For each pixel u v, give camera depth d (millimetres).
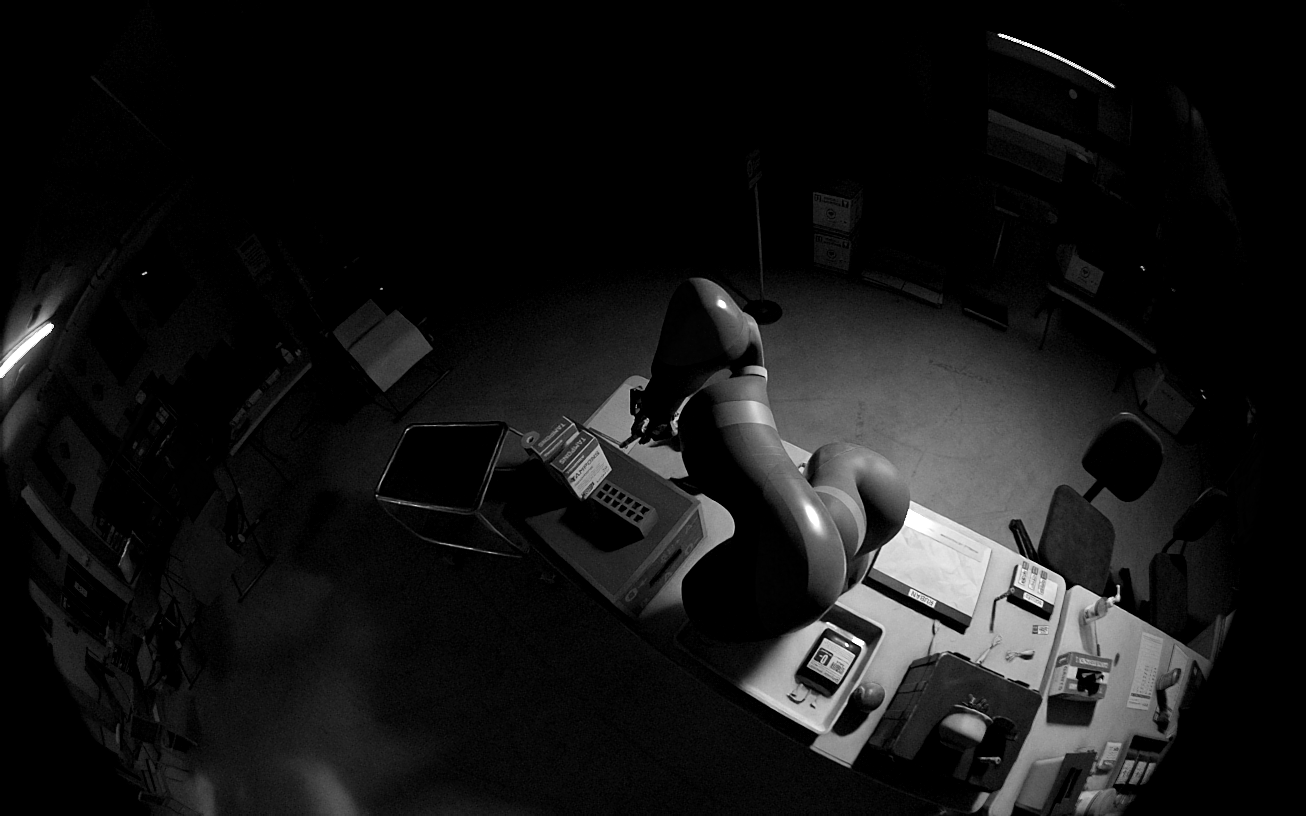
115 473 2146
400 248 6341
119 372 2531
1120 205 1859
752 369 582
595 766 1212
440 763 1248
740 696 785
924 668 606
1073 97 2258
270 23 1302
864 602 851
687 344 598
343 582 2057
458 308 4062
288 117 3745
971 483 1583
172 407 2859
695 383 666
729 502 438
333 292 2920
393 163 5808
